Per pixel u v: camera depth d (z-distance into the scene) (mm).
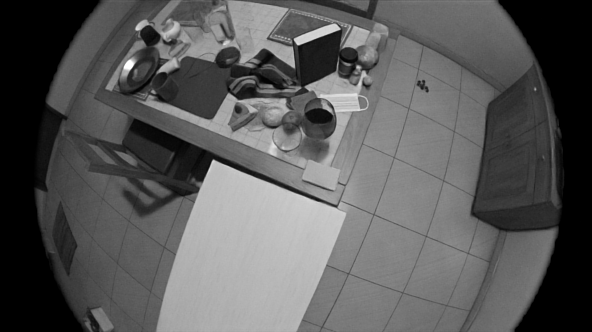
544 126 697
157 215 1516
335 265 1402
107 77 901
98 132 1691
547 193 617
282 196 755
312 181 723
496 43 1131
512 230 1201
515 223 1066
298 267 712
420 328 1277
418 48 1658
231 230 743
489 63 1377
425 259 1370
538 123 768
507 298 925
